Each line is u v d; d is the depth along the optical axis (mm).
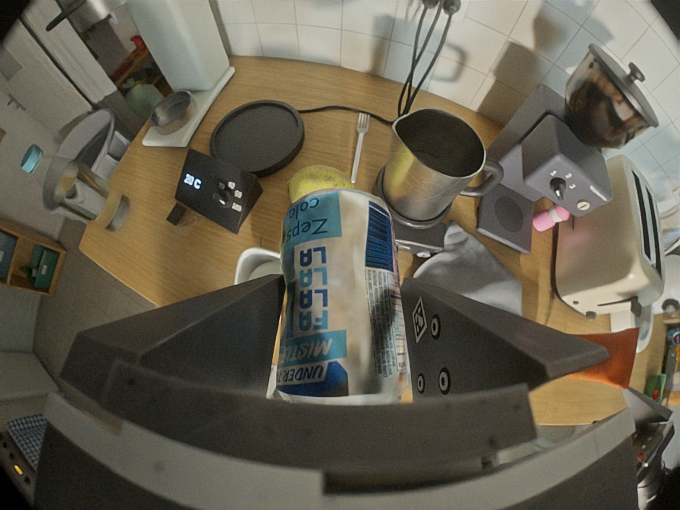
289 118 402
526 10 194
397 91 452
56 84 484
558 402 304
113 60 1120
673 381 265
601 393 300
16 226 777
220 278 348
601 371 176
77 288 1171
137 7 187
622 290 212
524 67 295
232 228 359
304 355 102
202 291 342
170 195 380
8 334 730
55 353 1024
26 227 901
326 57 450
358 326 108
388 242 135
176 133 390
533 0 171
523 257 370
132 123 1073
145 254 353
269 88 446
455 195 256
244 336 70
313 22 366
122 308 1166
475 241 367
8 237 651
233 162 377
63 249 1213
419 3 266
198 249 358
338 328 106
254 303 80
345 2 307
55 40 314
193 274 348
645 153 245
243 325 69
